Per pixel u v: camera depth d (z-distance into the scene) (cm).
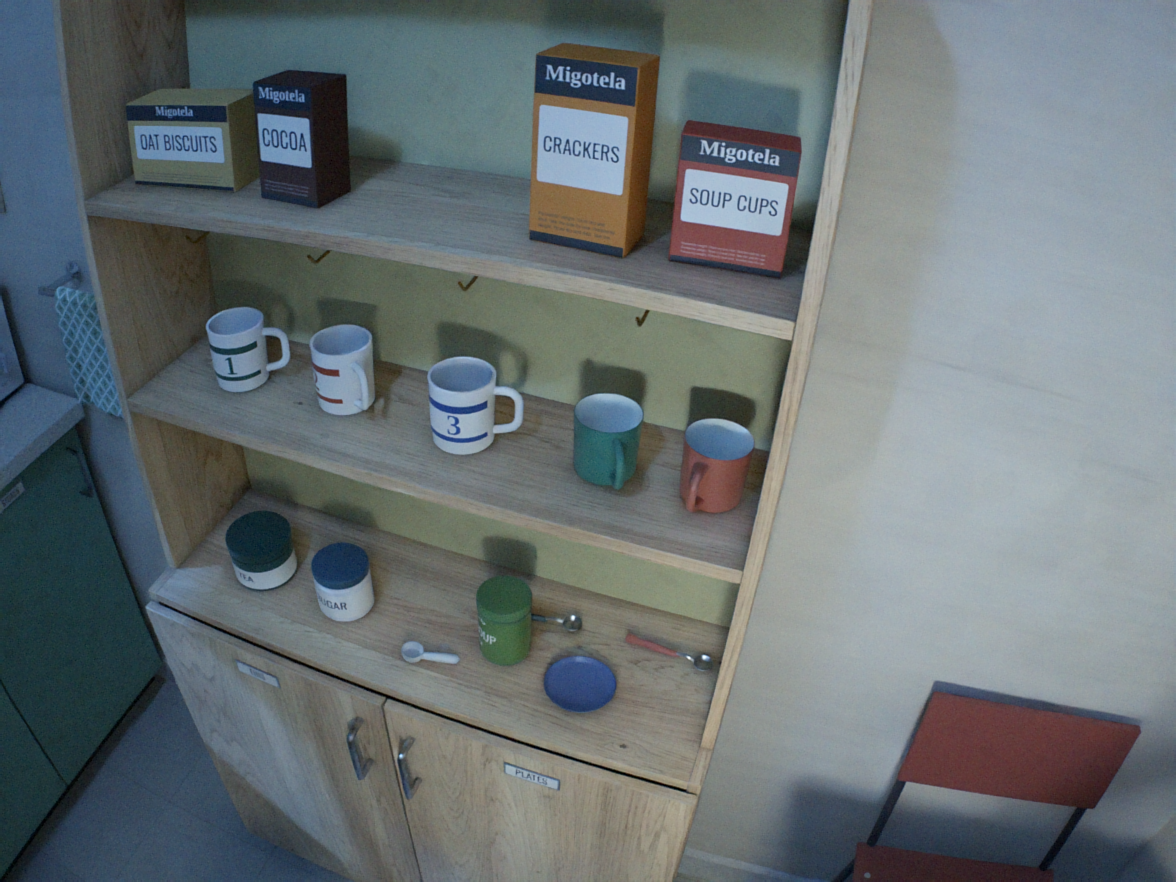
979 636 121.7
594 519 99.5
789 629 132.1
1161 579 106.2
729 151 77.0
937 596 120.1
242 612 126.0
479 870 139.8
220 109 89.4
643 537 97.7
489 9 90.5
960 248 92.5
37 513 151.3
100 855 165.4
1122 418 96.3
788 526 121.4
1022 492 106.6
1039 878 133.2
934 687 130.0
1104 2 71.6
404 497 137.6
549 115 78.4
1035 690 124.2
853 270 98.3
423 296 115.2
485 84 96.0
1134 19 71.3
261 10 97.7
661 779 110.3
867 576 121.9
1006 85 80.7
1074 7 73.2
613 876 126.4
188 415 109.9
